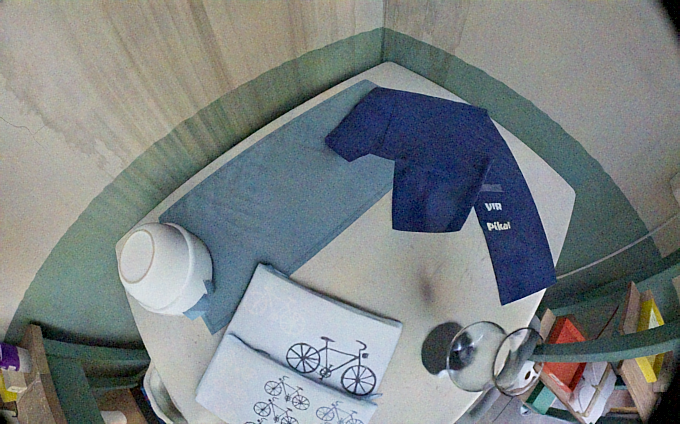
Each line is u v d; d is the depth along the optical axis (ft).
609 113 0.602
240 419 0.542
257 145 1.220
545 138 1.129
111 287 1.396
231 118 1.408
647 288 0.430
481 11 0.951
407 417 0.557
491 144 1.112
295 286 0.804
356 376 0.641
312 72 1.590
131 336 1.958
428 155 1.076
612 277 0.888
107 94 0.730
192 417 0.564
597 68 0.540
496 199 0.940
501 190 0.961
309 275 0.864
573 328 1.241
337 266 0.874
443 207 0.929
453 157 1.058
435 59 1.515
